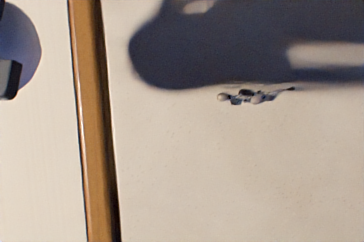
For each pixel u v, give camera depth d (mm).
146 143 604
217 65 604
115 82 605
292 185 603
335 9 604
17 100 592
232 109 604
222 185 604
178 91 604
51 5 592
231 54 604
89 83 592
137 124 604
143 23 605
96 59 595
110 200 599
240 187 603
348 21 604
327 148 603
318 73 604
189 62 604
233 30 604
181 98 604
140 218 604
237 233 603
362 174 603
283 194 603
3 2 326
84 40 592
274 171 603
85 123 592
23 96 592
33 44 438
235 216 603
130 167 604
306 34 604
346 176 603
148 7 605
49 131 592
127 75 605
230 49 604
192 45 605
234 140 604
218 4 605
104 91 1355
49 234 591
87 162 591
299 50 604
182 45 605
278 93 604
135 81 605
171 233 603
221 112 604
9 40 420
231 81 604
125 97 604
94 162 591
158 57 605
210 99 604
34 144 592
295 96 604
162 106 604
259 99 597
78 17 592
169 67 604
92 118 592
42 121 592
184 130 604
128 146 604
